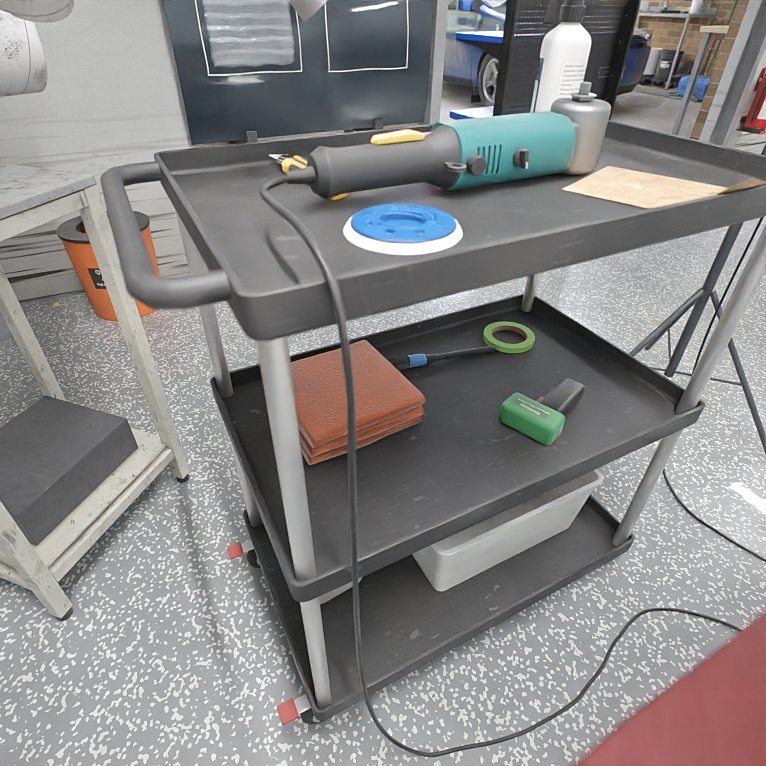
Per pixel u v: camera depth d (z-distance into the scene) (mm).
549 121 627
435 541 661
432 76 2343
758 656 201
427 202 599
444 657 1018
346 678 868
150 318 2073
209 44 1709
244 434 814
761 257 678
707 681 194
